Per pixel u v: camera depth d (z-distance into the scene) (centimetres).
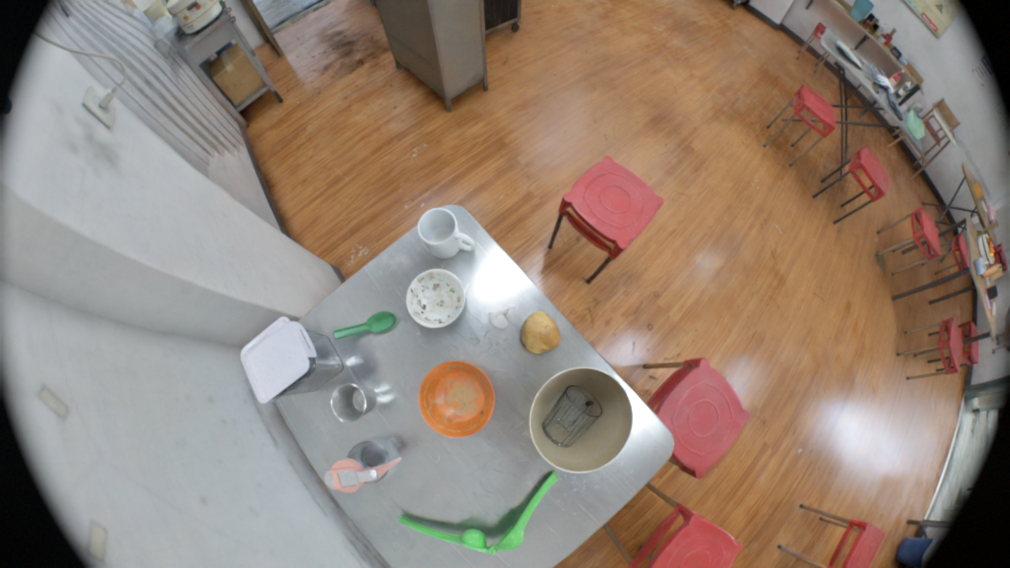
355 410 56.5
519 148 171.5
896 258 147.9
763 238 152.7
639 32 220.5
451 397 58.2
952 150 131.9
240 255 63.0
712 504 105.2
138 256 29.8
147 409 27.8
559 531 49.1
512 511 50.8
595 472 53.4
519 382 60.1
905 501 79.2
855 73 113.6
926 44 106.4
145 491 19.0
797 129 187.8
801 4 211.0
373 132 177.4
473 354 62.1
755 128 184.3
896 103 104.4
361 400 58.1
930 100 135.2
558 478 53.2
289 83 200.7
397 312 65.0
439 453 55.0
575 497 51.7
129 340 31.1
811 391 120.6
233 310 53.1
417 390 59.4
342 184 164.1
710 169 168.8
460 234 62.6
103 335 26.0
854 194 167.5
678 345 133.0
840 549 58.3
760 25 250.6
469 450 55.3
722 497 106.0
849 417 112.4
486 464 54.3
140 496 17.8
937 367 112.4
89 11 31.5
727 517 101.9
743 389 124.1
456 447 55.5
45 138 13.9
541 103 184.7
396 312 65.0
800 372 124.9
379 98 188.4
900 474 89.6
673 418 80.6
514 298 66.2
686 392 83.2
